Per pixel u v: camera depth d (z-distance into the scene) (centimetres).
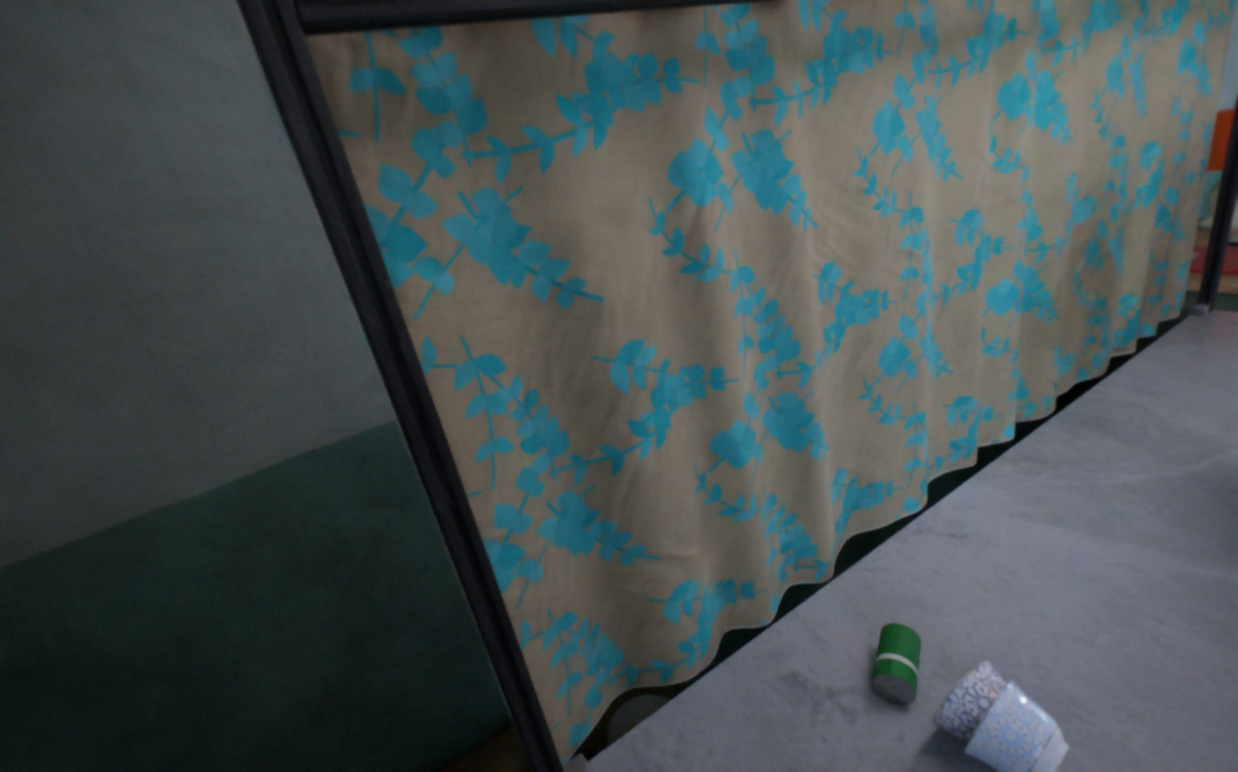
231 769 65.0
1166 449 70.1
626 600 49.3
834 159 49.9
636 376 42.7
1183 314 116.9
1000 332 72.0
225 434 56.8
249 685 63.7
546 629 44.5
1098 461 70.5
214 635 60.8
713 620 54.6
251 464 58.6
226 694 62.7
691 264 43.4
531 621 43.3
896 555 62.5
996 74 60.5
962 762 42.1
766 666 52.8
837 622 55.8
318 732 69.1
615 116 37.7
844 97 48.6
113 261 49.6
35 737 55.0
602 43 36.2
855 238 53.6
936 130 56.5
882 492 65.4
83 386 50.7
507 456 39.5
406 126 31.6
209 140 50.8
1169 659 46.1
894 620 54.7
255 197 53.4
